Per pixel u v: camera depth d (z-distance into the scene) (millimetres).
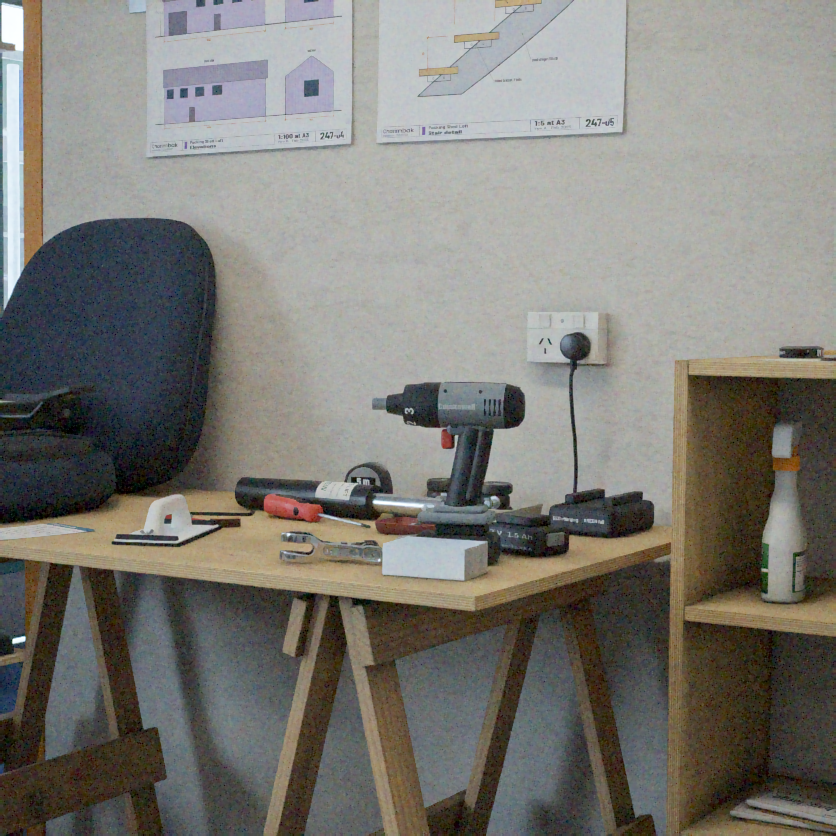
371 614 1903
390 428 2659
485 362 2564
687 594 2074
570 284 2483
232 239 2804
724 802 2210
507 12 2512
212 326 2734
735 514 2202
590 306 2468
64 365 2762
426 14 2585
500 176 2536
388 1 2620
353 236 2678
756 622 2018
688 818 2106
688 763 2098
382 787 1905
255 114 2762
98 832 3024
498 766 2472
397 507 2385
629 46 2417
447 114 2573
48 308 2818
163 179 2875
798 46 2288
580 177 2467
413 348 2630
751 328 2341
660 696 2440
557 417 2505
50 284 2832
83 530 2265
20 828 2550
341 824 2745
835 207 2272
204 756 2888
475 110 2547
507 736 2468
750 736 2283
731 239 2350
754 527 2264
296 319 2744
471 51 2547
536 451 2526
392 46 2620
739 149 2338
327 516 2370
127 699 2828
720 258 2360
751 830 2091
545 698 2538
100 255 2805
